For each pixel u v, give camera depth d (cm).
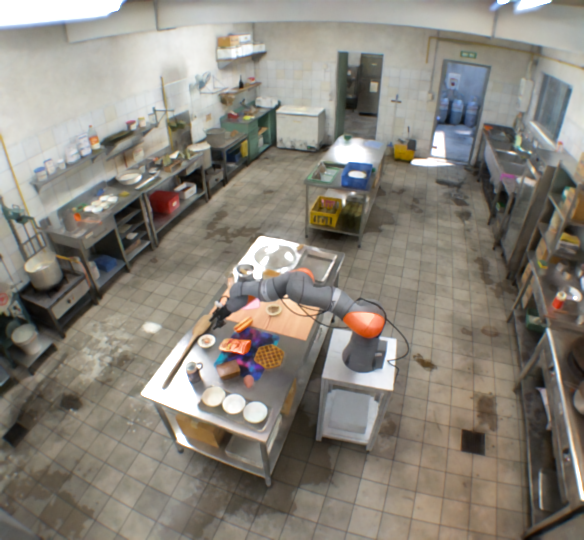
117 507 211.2
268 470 211.4
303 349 228.4
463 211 546.8
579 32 188.4
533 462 214.1
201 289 400.4
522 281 380.4
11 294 278.6
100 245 418.5
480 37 563.6
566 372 207.8
